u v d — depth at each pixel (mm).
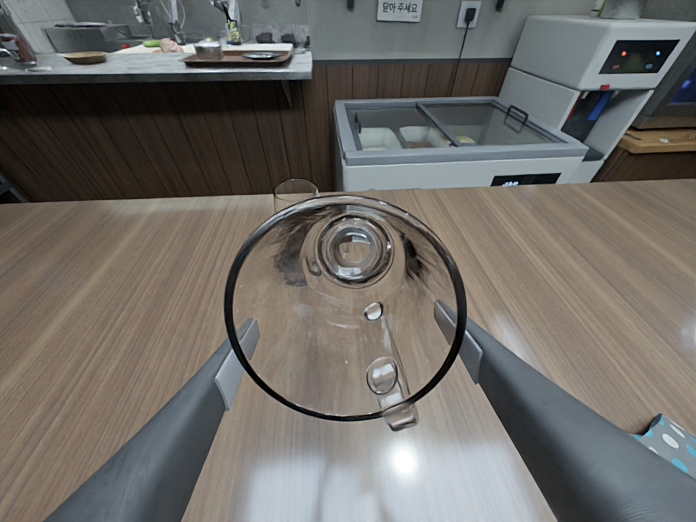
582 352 323
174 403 71
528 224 505
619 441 53
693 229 497
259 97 1243
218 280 402
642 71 877
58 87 1140
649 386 295
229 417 271
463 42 1156
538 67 1055
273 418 270
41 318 353
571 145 848
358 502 226
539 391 65
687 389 293
